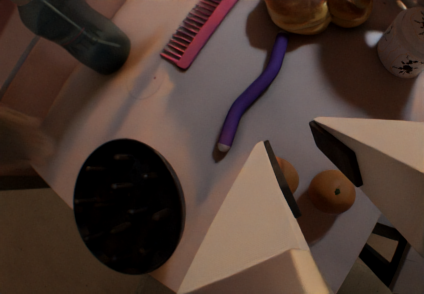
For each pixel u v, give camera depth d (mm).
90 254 810
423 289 307
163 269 216
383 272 344
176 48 252
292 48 286
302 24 263
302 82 283
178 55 251
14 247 674
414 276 307
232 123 244
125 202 174
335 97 289
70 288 741
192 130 248
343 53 300
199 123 251
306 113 279
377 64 308
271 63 261
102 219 165
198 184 241
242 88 267
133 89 237
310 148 274
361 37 309
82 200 147
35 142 117
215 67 263
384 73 308
